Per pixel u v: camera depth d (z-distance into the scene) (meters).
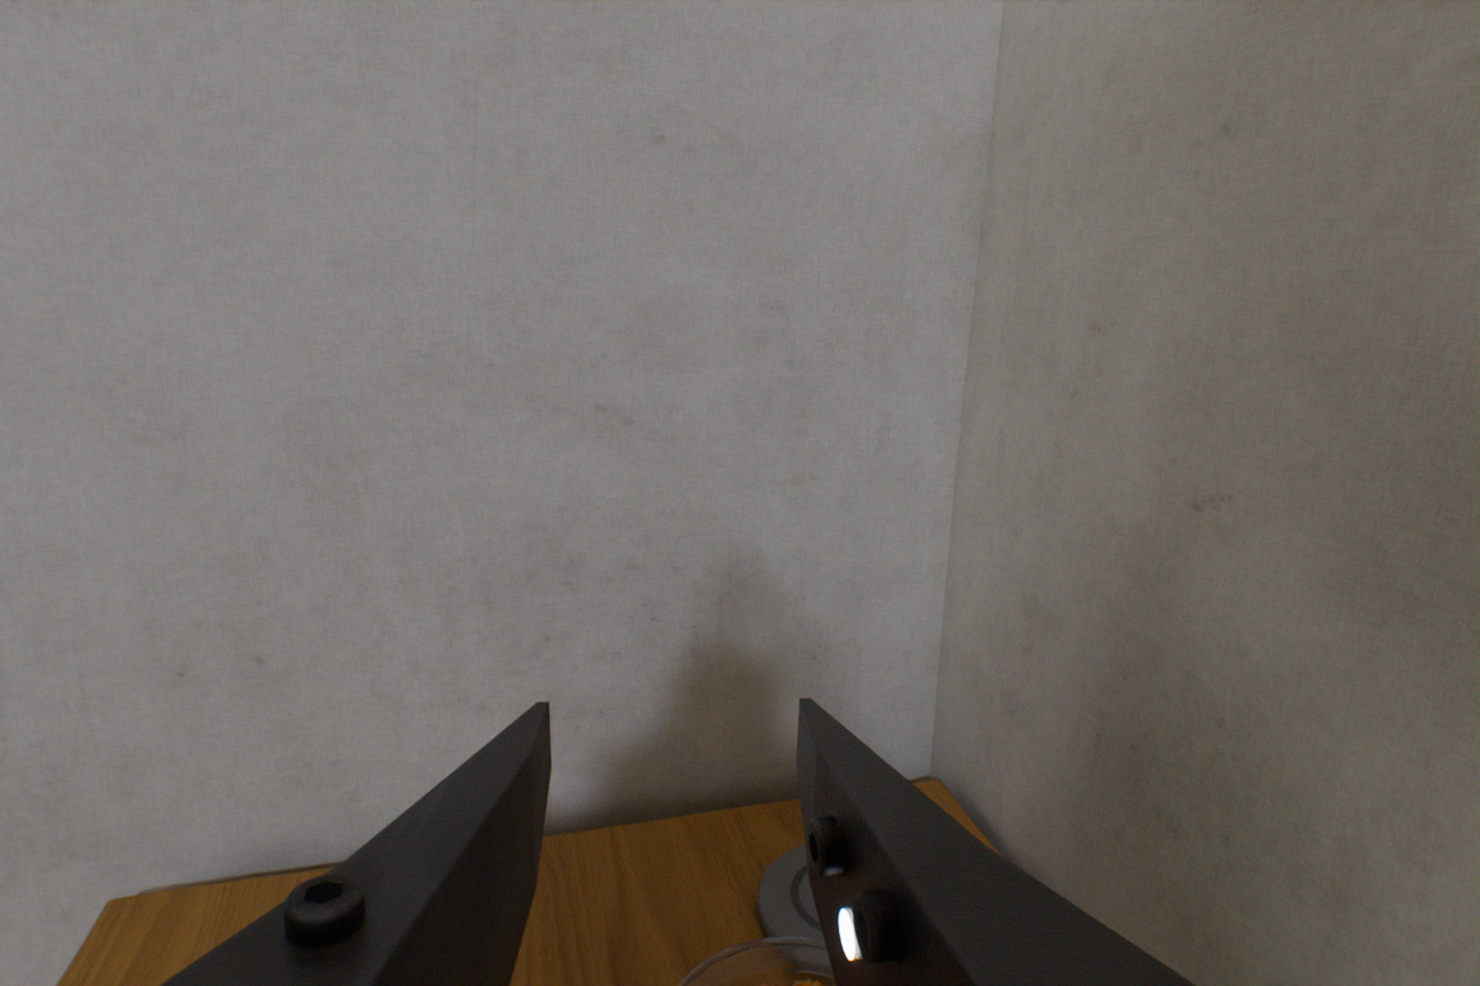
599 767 0.554
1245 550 0.352
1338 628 0.314
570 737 0.543
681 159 0.470
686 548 0.530
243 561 0.468
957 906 0.078
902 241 0.513
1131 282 0.405
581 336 0.481
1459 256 0.270
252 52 0.410
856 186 0.498
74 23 0.392
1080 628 0.452
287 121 0.421
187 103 0.409
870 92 0.486
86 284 0.418
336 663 0.495
